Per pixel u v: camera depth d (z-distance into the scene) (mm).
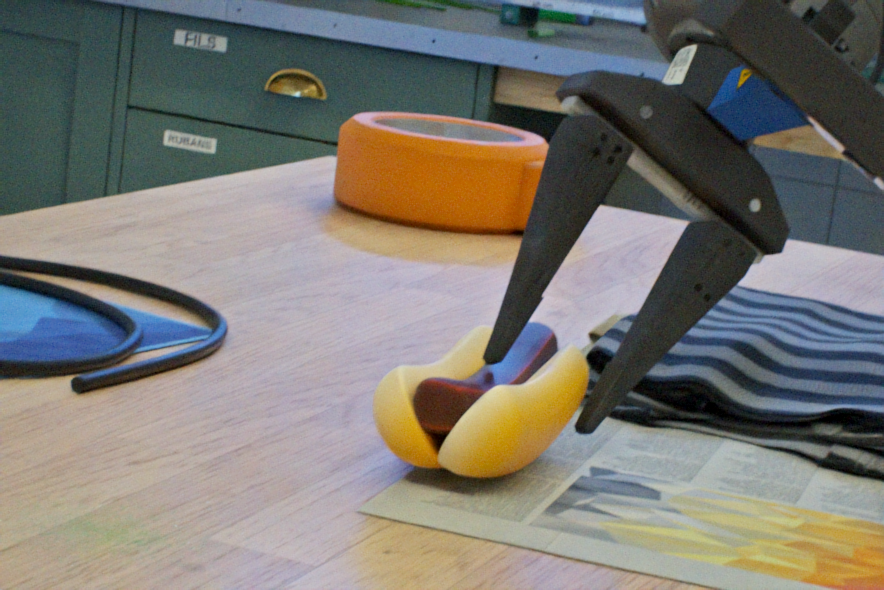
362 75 3334
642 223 1641
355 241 1416
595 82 938
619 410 1036
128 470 860
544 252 931
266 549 786
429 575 780
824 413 1032
